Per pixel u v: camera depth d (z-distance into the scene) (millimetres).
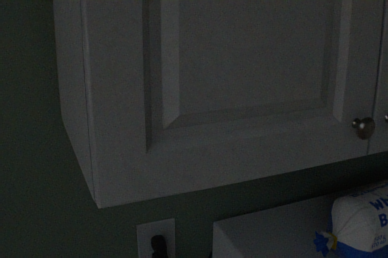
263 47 517
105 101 469
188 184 542
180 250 981
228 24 492
